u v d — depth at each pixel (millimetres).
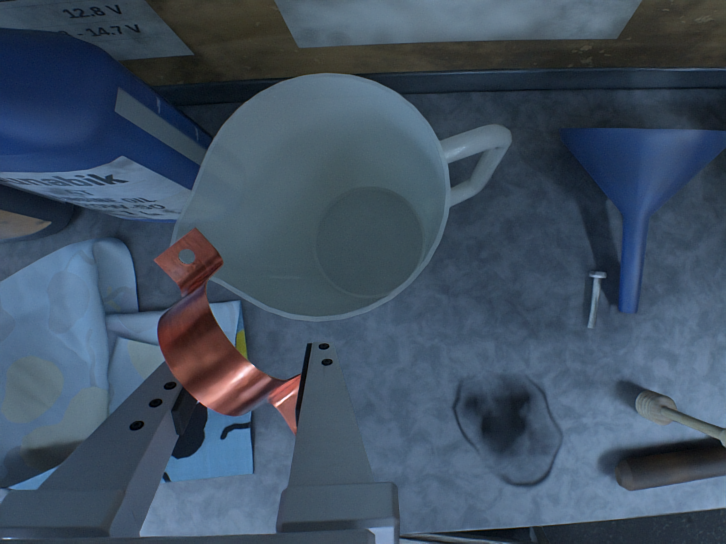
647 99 385
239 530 328
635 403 347
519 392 346
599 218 369
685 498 336
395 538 103
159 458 121
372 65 340
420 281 359
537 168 374
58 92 192
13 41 186
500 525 332
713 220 370
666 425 345
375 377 347
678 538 1161
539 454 340
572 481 337
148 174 248
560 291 359
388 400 345
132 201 283
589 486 337
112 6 252
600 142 292
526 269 361
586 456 340
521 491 336
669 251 365
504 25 297
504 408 344
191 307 138
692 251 366
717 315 358
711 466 321
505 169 373
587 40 317
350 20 284
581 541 1157
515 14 285
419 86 372
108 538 84
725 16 291
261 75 344
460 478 337
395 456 338
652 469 321
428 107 381
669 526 1166
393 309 355
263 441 338
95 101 199
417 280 359
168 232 361
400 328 353
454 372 349
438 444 340
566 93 385
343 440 123
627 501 336
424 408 344
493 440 341
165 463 125
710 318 358
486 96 383
